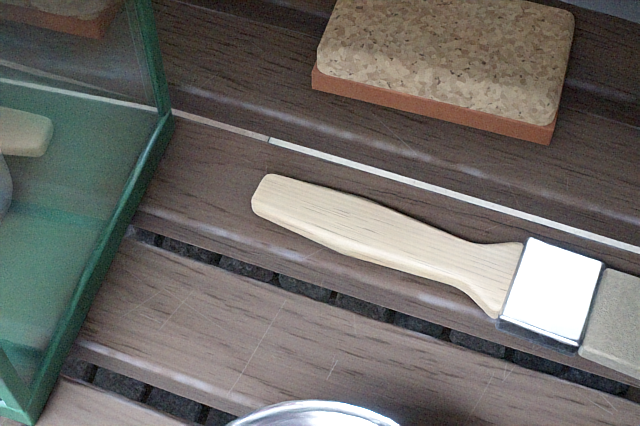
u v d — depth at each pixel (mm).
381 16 445
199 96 459
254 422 312
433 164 437
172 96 466
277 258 415
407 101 443
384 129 444
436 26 441
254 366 383
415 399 375
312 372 382
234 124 467
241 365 384
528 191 428
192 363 384
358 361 384
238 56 468
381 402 375
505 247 398
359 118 448
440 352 386
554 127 444
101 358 394
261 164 435
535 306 383
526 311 381
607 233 431
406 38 437
